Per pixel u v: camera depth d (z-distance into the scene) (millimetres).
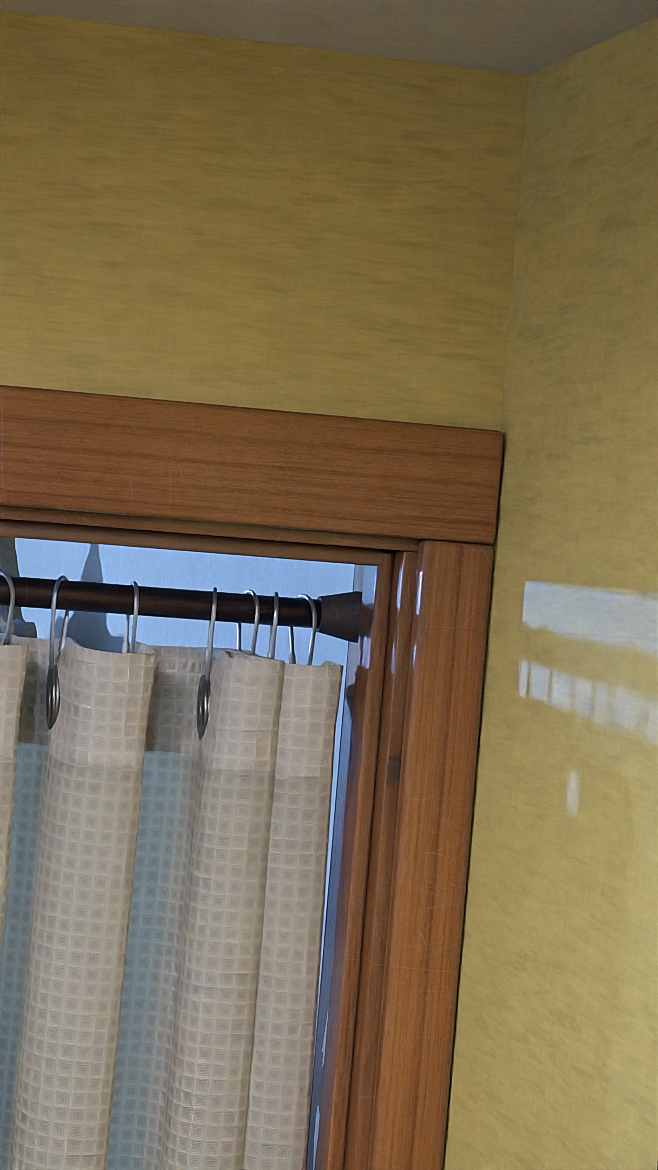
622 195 1529
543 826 1581
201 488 1655
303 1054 1730
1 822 1682
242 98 1671
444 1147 1719
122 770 1695
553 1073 1532
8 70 1637
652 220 1480
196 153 1665
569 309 1604
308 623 1774
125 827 1699
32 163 1642
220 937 1713
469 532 1696
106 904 1696
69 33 1644
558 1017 1531
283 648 2334
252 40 1670
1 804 1681
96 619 3293
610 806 1476
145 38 1655
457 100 1703
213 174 1668
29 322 1646
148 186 1659
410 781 1695
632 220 1510
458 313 1708
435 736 1697
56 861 1703
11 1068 1798
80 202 1650
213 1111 1714
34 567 3843
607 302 1540
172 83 1660
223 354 1674
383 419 1700
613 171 1547
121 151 1655
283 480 1667
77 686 1698
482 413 1715
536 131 1690
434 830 1699
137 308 1661
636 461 1476
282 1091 1726
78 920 1694
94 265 1653
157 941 1820
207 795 1723
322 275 1687
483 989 1666
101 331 1656
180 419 1650
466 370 1711
